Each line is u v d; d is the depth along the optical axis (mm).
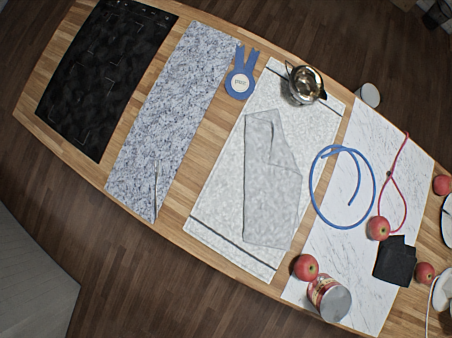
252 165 572
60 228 1455
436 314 523
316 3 1691
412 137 1544
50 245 1437
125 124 604
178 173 587
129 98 609
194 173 587
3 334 655
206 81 615
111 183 581
